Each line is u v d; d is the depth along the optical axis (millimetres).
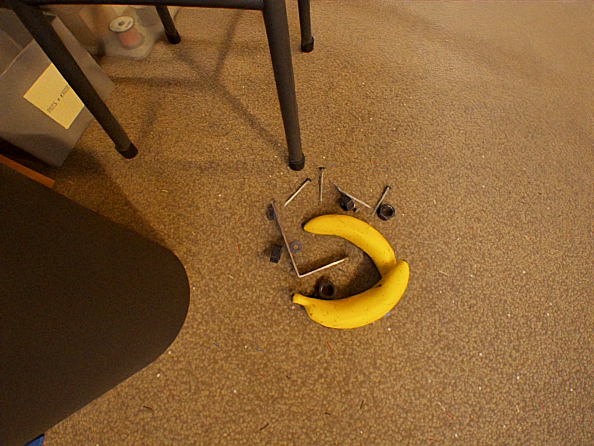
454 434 268
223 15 510
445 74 468
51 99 333
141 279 200
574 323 313
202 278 321
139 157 382
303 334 301
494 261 340
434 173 388
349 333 303
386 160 393
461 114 433
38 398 112
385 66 469
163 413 267
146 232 340
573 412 277
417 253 341
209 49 472
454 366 293
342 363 291
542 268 339
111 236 183
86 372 142
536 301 322
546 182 390
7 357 92
